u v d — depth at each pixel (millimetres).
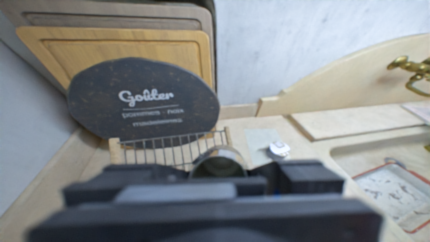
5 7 205
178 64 296
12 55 281
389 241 286
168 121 378
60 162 318
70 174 337
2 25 248
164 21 257
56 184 302
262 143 486
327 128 552
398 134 587
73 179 342
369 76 525
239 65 407
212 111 388
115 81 284
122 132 370
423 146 690
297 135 527
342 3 327
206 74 324
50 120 333
